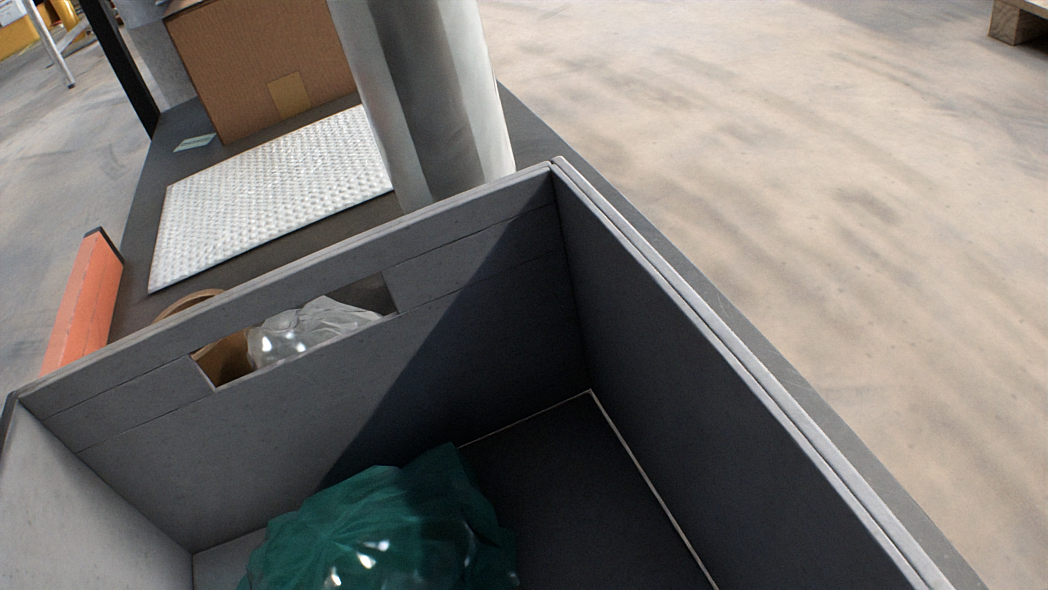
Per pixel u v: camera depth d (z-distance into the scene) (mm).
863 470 320
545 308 338
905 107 967
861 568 147
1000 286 649
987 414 541
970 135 876
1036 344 579
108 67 2644
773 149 942
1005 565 434
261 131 848
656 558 303
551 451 363
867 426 571
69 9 3378
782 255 768
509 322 335
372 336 307
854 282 709
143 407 280
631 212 531
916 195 798
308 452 340
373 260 281
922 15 1246
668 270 222
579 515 330
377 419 343
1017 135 853
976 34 1140
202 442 307
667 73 1204
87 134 1872
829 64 1124
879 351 630
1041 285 633
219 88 794
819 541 166
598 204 258
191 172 806
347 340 303
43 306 1088
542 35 1489
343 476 362
